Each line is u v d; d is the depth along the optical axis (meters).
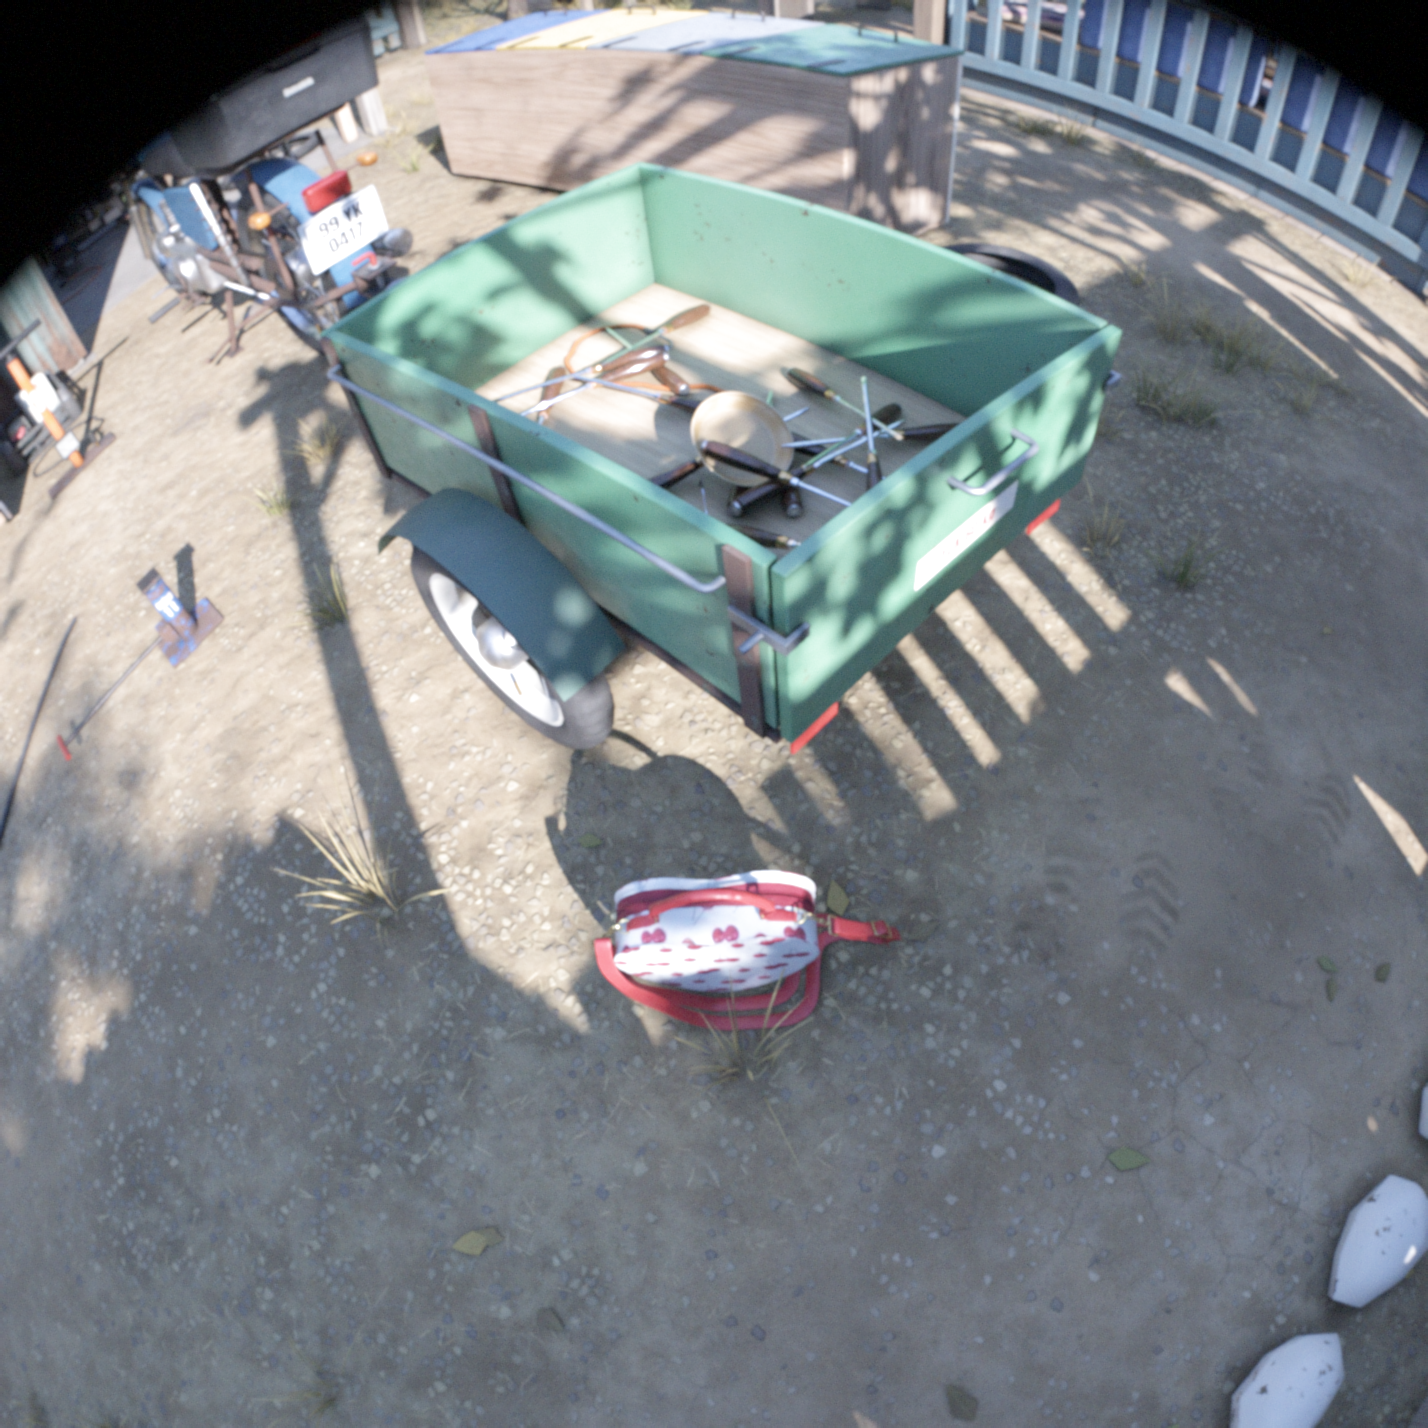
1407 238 1.819
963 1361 1.099
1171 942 1.271
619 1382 1.098
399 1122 1.209
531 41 1.505
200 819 1.373
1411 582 1.506
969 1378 1.092
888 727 1.386
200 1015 1.262
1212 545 1.515
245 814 1.372
